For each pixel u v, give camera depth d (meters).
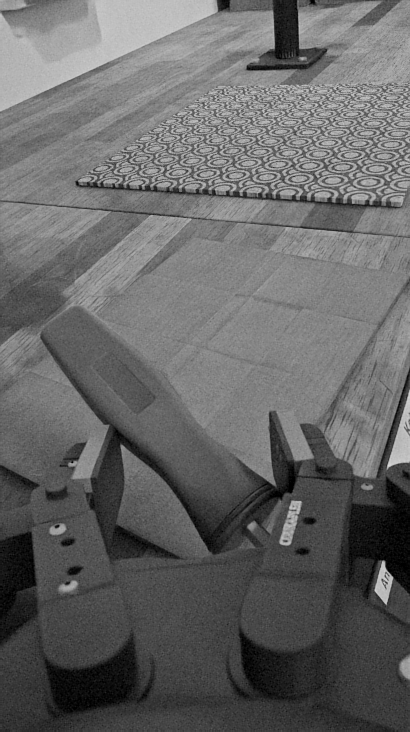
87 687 0.070
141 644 0.082
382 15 1.094
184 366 0.317
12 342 0.366
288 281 0.373
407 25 0.991
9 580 0.124
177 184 0.531
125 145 0.659
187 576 0.098
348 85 0.722
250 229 0.450
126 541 0.238
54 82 0.992
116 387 0.172
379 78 0.747
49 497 0.127
